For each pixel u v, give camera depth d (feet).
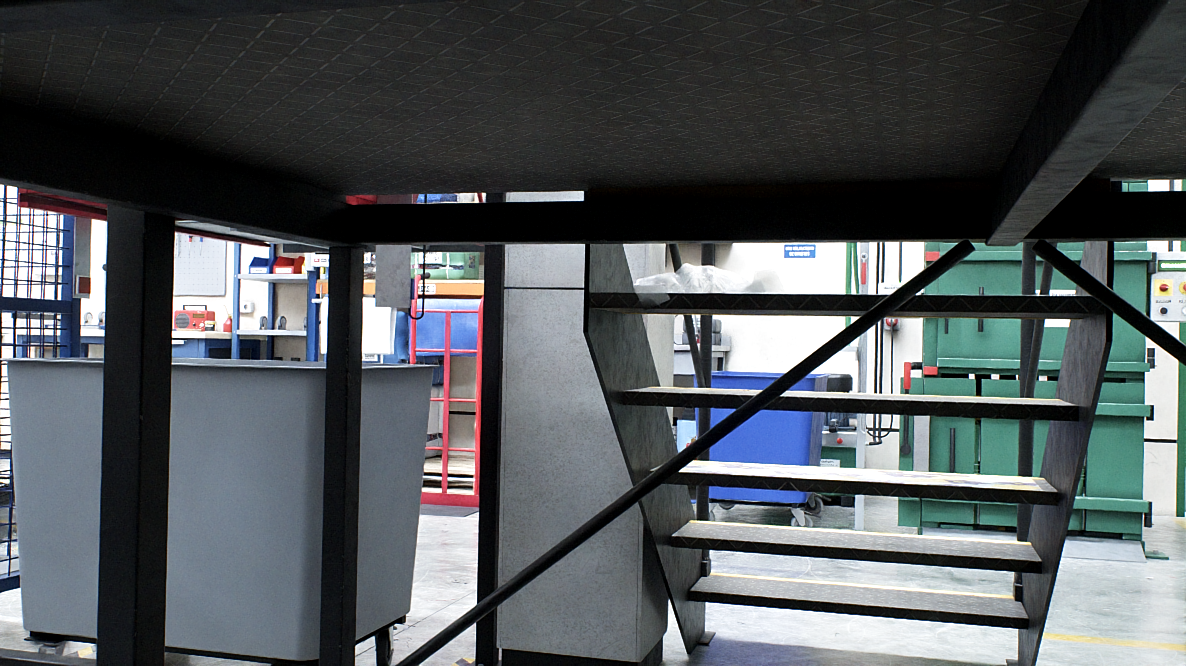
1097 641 10.921
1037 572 8.375
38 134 4.404
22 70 3.951
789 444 16.670
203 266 25.233
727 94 4.089
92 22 2.176
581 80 3.922
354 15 3.200
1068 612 12.136
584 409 9.084
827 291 21.428
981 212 5.879
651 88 4.020
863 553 8.729
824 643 10.628
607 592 9.009
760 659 10.030
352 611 6.999
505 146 5.257
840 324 21.352
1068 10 3.013
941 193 6.046
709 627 11.145
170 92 4.254
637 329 7.919
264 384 7.884
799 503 17.082
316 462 7.829
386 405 8.669
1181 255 15.520
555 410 9.153
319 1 2.011
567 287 9.140
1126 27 2.159
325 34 3.404
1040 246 5.834
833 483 7.967
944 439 16.324
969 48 3.407
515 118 4.603
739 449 16.884
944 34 3.264
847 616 11.735
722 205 6.262
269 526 7.921
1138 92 2.484
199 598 8.108
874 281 21.187
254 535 7.958
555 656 9.159
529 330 9.225
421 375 9.255
